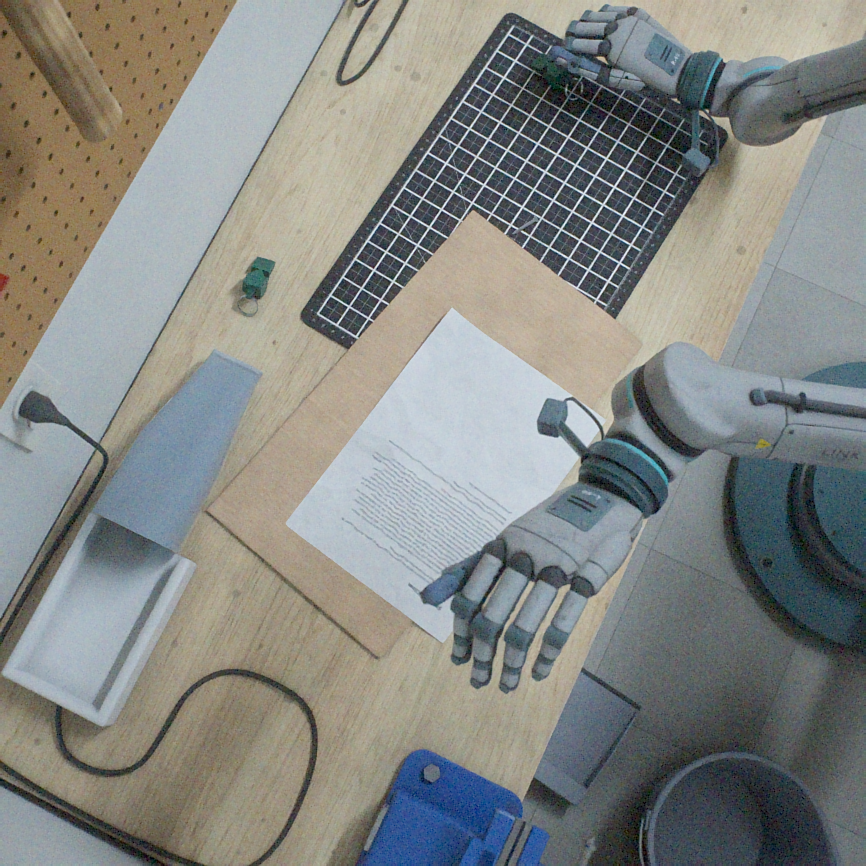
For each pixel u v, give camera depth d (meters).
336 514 1.225
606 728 2.048
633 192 1.305
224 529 1.227
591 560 0.749
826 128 2.303
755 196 1.307
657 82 1.236
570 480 1.237
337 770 1.173
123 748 1.179
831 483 2.003
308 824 1.161
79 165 0.903
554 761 2.036
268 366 1.267
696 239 1.296
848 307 2.220
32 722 1.185
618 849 2.006
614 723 2.050
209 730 1.182
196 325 1.278
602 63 1.248
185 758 1.176
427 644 1.200
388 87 1.340
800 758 2.037
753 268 1.288
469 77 1.338
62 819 1.175
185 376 1.265
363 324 1.273
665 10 1.359
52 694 1.152
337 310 1.277
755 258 1.290
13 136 0.799
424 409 1.247
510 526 0.769
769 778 1.872
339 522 1.223
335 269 1.288
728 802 2.018
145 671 1.196
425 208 1.303
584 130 1.323
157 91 0.972
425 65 1.346
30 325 0.943
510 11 1.360
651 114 1.326
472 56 1.348
